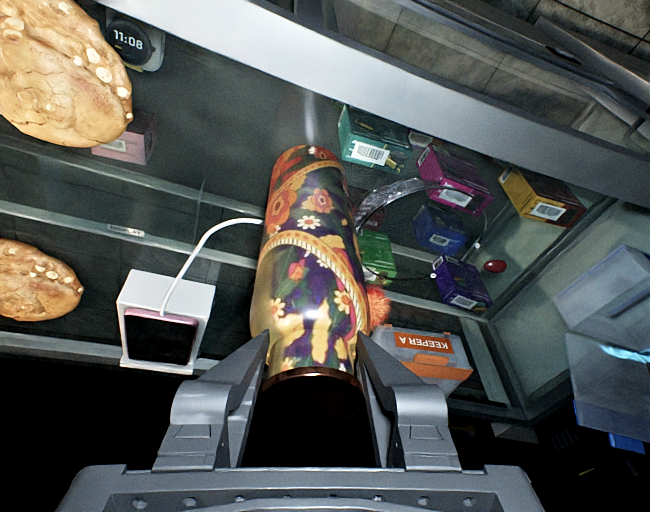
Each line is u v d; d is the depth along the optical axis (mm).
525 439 893
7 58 282
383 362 192
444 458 144
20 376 2218
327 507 114
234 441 182
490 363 940
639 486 675
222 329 2044
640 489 684
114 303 1871
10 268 429
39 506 3461
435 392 160
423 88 340
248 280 1811
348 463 3323
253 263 786
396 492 135
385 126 548
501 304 905
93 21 287
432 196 567
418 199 949
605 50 977
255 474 136
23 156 1369
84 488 131
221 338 2095
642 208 701
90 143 328
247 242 1657
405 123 360
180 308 438
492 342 910
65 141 324
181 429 149
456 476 140
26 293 429
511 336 899
